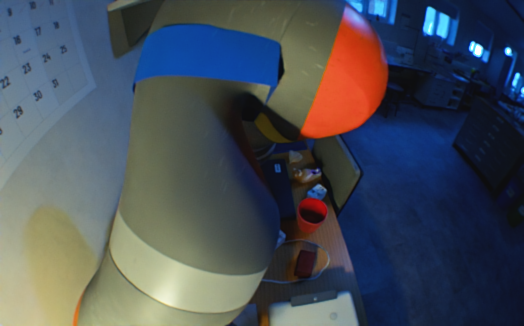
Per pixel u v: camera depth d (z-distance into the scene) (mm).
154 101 106
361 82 127
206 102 113
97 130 386
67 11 218
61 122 270
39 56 186
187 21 106
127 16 426
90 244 324
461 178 1749
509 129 1152
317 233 697
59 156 266
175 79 107
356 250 1334
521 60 2240
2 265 106
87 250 310
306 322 403
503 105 1512
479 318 653
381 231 1424
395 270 1170
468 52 2633
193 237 101
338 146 833
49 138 240
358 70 122
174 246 98
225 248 107
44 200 221
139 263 98
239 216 115
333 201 869
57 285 203
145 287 96
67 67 265
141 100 111
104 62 389
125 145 512
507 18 1133
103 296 109
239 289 116
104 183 406
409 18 2407
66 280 229
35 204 200
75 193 304
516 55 2187
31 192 194
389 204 1607
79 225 302
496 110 1333
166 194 101
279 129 231
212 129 114
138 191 105
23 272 142
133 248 101
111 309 104
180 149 105
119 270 102
